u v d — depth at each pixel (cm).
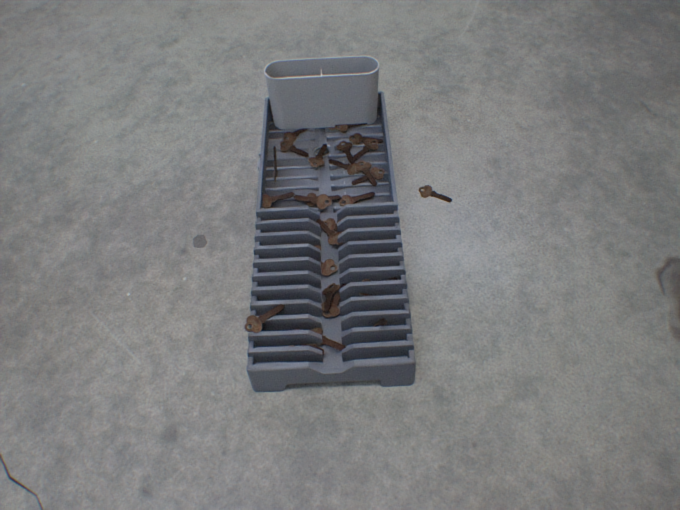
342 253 73.2
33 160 91.9
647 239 77.9
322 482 60.8
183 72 103.6
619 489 58.7
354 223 74.8
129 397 67.1
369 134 86.9
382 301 67.4
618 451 61.1
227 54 106.2
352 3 115.1
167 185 87.0
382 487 60.3
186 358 70.0
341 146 85.2
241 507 59.5
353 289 68.8
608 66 101.0
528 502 58.6
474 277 75.3
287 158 84.6
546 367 67.5
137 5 119.1
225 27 111.8
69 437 64.3
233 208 83.7
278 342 66.3
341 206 78.8
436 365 68.3
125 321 73.3
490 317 71.8
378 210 76.0
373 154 84.5
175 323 72.9
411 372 64.1
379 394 66.5
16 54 111.0
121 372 69.1
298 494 60.2
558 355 68.4
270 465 62.1
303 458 62.4
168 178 87.8
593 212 81.0
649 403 64.1
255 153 90.1
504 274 75.4
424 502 59.2
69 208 85.2
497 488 59.6
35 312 74.5
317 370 63.1
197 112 96.6
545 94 96.5
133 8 118.4
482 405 65.2
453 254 77.6
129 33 112.6
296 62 82.2
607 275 74.7
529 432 63.0
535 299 73.0
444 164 87.3
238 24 112.2
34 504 59.8
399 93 97.4
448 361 68.6
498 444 62.4
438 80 99.3
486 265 76.4
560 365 67.6
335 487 60.5
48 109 99.6
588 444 61.8
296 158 84.6
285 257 73.5
